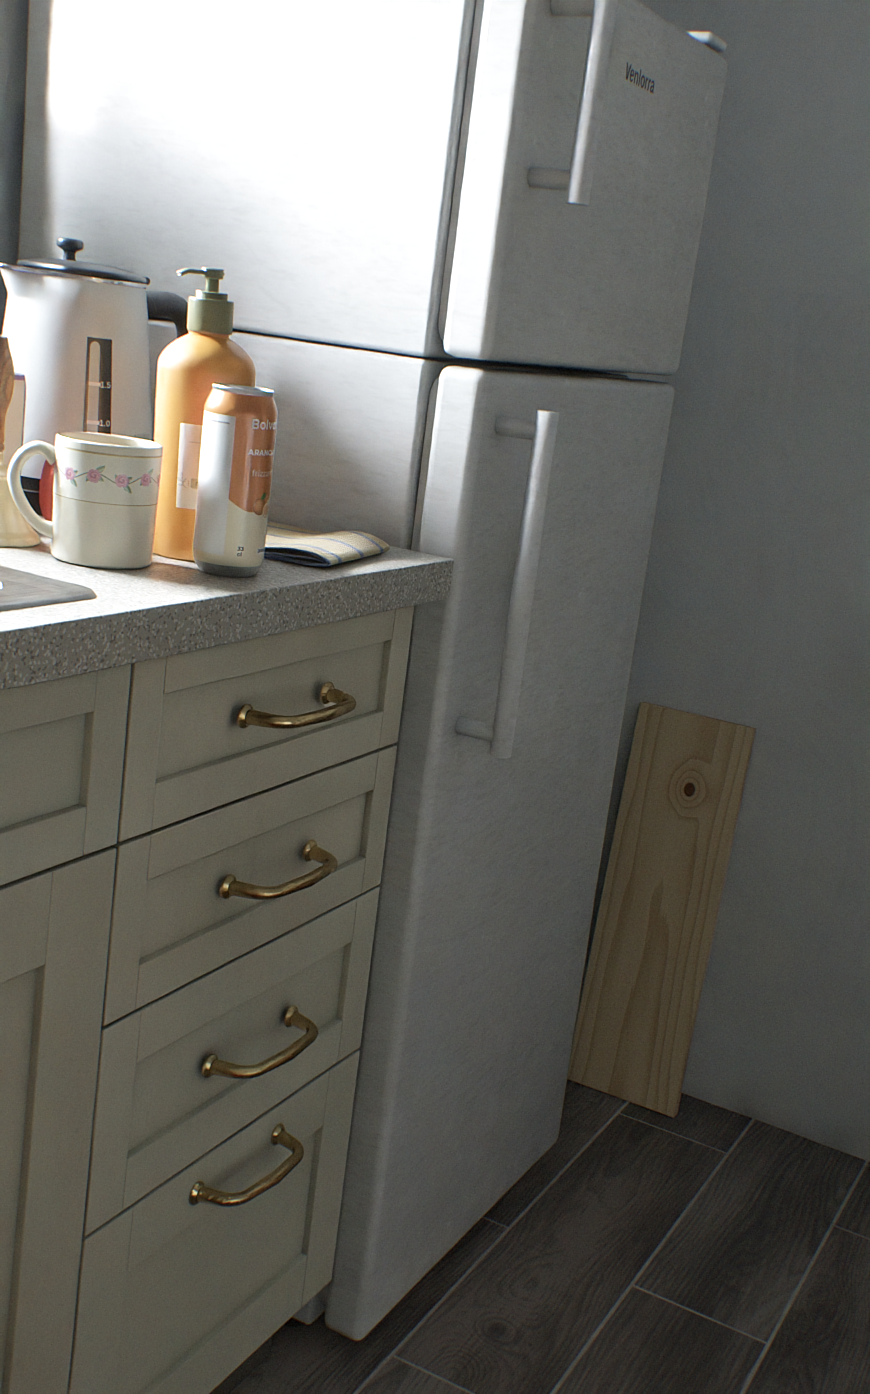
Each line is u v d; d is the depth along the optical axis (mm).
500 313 1468
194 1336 1451
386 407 1520
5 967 1081
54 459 1205
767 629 2288
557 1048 2085
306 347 1553
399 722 1531
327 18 1489
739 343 2246
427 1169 1767
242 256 1572
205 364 1250
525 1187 2133
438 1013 1699
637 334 1785
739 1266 2019
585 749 1932
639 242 1731
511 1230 2028
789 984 2356
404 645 1505
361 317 1518
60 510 1205
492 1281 1917
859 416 2185
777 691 2296
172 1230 1358
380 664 1487
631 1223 2082
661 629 2367
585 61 1417
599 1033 2424
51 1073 1154
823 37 2136
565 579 1754
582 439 1709
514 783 1750
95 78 1623
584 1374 1773
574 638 1818
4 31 1671
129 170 1620
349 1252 1691
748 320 2234
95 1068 1202
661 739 2366
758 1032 2388
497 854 1751
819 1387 1809
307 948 1464
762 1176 2246
